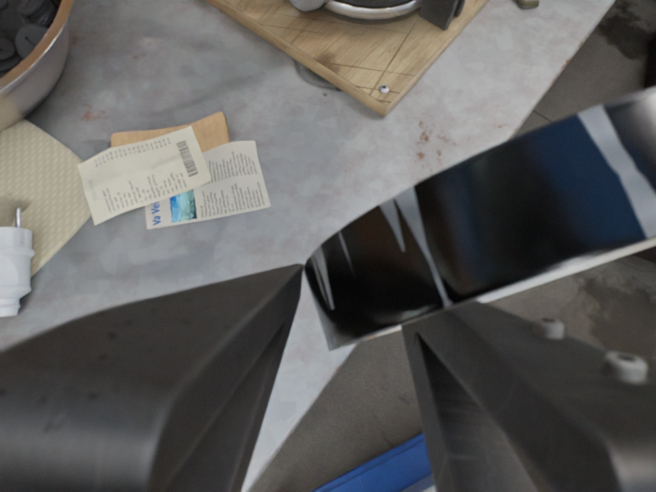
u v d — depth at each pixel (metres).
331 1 0.453
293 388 0.362
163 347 0.052
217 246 0.401
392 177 0.432
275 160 0.434
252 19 0.472
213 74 0.467
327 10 0.471
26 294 0.380
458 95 0.469
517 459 0.079
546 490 1.159
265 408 0.092
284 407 0.357
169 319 0.061
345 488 1.009
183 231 0.405
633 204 0.063
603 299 1.344
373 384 1.234
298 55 0.467
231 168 0.410
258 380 0.088
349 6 0.451
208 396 0.052
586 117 0.066
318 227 0.411
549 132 0.067
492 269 0.067
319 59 0.456
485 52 0.491
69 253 0.394
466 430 0.083
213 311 0.067
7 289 0.357
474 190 0.069
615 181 0.064
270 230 0.409
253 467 0.341
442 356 0.083
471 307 0.085
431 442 0.087
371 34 0.470
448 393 0.088
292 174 0.430
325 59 0.457
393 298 0.077
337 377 1.237
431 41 0.470
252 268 0.396
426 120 0.457
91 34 0.479
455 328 0.078
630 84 1.632
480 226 0.069
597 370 0.058
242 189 0.413
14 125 0.435
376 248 0.079
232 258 0.398
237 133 0.443
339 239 0.087
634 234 0.062
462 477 0.076
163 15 0.492
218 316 0.065
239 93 0.460
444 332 0.083
